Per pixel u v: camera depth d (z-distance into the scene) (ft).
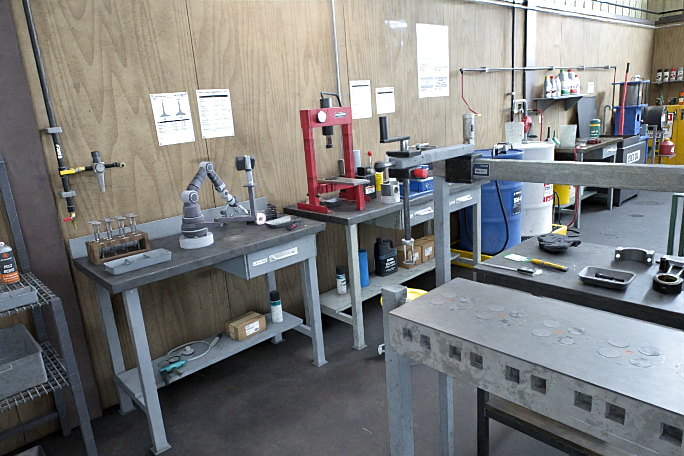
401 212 10.546
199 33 9.040
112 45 8.046
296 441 7.594
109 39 8.003
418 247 12.937
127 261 7.269
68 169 7.662
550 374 3.313
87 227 8.159
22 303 6.036
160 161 8.860
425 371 9.256
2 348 7.188
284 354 10.303
